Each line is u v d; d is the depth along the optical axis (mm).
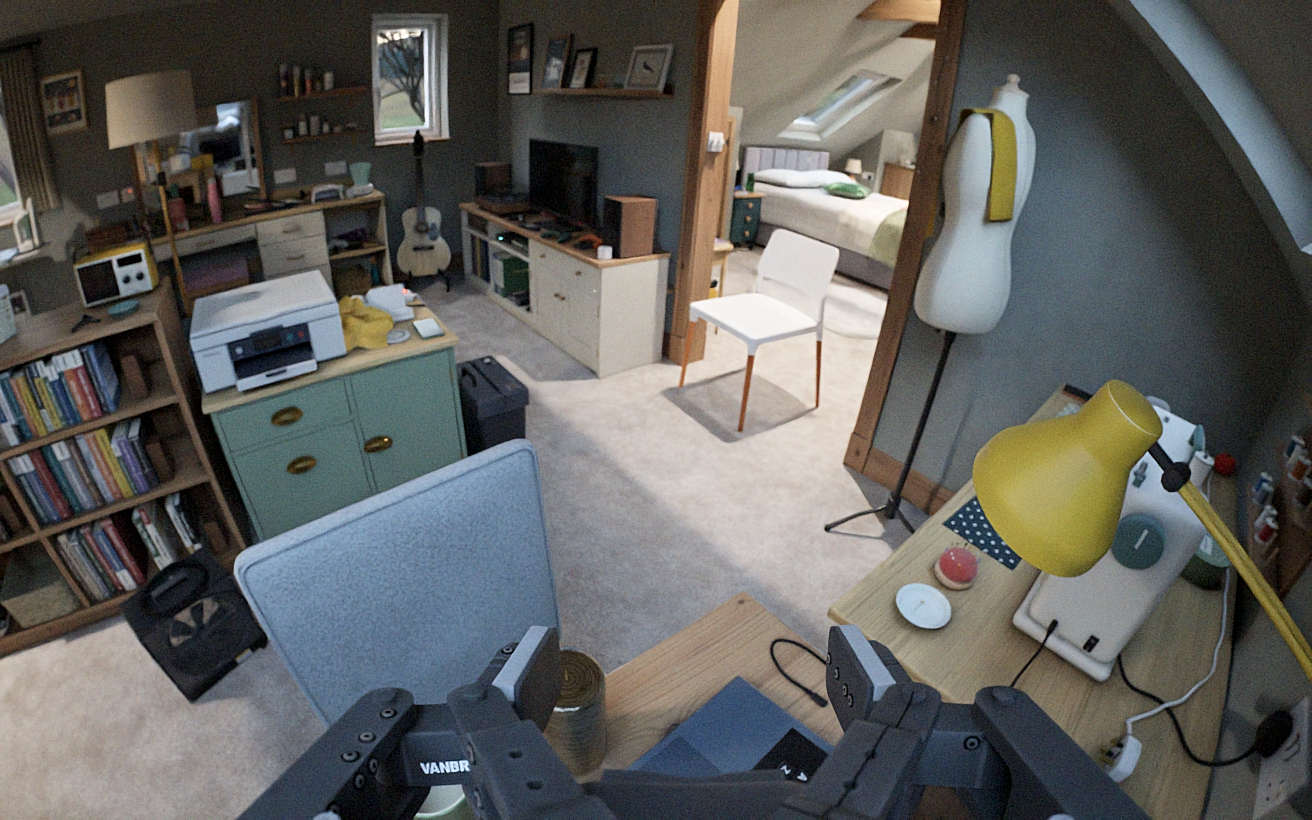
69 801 738
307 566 570
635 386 2792
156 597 1051
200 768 954
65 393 989
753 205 5059
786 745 541
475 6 3375
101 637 1167
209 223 2640
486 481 725
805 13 3279
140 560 1315
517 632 858
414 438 1768
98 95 2078
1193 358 1192
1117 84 1134
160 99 1422
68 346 935
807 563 1813
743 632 696
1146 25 802
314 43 2836
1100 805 58
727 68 2316
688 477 2186
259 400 1370
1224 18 338
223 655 1212
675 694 611
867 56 4084
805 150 5828
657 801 76
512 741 83
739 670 645
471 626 780
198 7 2245
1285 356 970
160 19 2125
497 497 744
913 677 647
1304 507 554
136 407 1127
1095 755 507
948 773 93
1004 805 84
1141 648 642
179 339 1315
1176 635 655
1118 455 292
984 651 665
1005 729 84
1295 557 550
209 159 2699
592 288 2646
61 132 1999
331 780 72
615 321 2731
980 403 1796
